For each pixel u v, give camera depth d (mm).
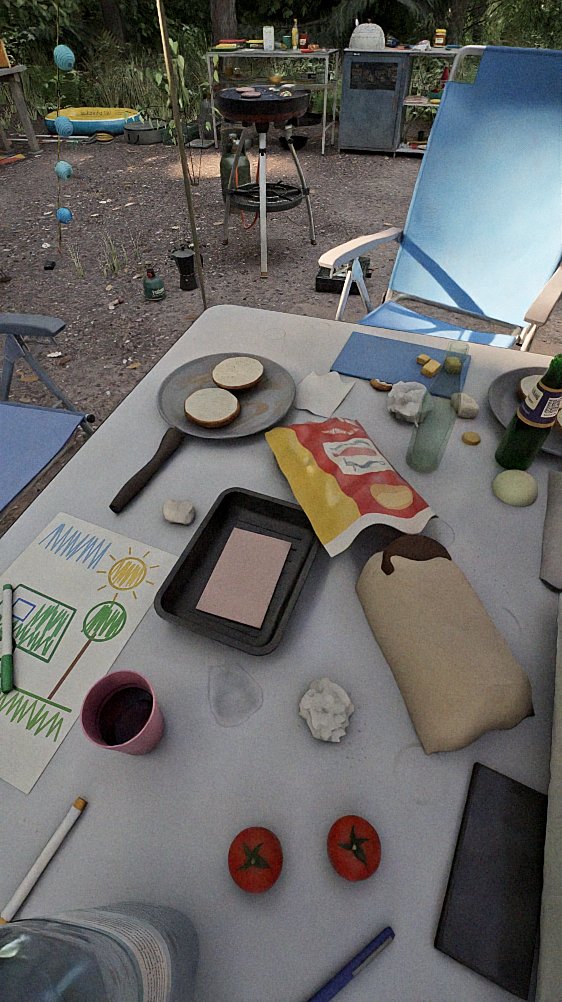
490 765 440
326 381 847
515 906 363
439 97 4183
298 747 454
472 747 451
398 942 357
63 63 1838
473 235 1479
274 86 2451
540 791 424
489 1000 333
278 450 692
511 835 395
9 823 414
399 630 487
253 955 354
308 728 466
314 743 457
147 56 6818
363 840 374
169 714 477
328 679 473
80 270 2772
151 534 631
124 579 583
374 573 531
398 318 1578
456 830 406
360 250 1358
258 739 460
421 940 358
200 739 460
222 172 3265
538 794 415
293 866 392
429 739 443
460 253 1522
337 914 370
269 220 3351
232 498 641
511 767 438
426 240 1548
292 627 539
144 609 555
